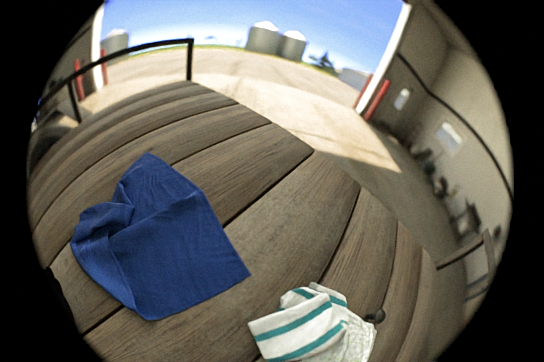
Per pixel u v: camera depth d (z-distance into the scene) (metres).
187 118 0.413
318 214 0.298
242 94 2.151
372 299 0.189
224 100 0.556
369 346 0.082
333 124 2.285
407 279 0.222
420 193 1.880
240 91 2.244
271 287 0.187
